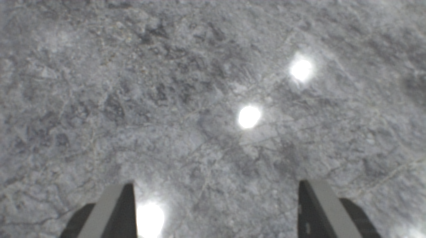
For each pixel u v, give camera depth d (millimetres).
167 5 357
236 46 334
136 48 321
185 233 234
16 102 278
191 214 242
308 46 343
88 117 276
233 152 271
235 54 328
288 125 290
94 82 296
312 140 284
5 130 264
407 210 258
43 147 259
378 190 265
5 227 227
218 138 277
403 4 392
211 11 358
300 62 330
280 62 328
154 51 321
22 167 249
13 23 324
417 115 308
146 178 253
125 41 325
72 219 96
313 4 379
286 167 268
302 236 106
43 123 270
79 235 83
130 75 303
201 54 324
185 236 233
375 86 322
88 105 283
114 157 260
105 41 322
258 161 269
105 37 325
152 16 346
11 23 324
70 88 290
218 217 242
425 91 324
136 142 268
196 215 242
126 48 320
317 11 373
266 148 276
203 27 344
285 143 280
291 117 294
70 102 283
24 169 249
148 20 342
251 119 289
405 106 312
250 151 273
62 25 328
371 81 325
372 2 389
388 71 334
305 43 345
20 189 241
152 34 333
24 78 291
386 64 339
